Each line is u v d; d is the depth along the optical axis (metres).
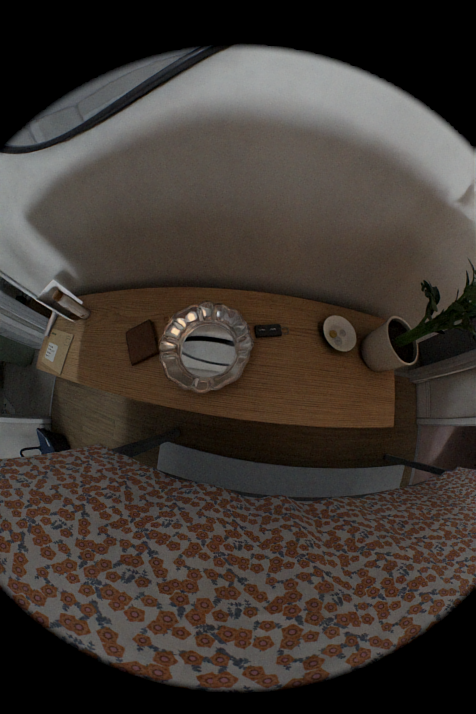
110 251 0.335
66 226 0.201
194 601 0.071
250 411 0.380
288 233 0.280
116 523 0.167
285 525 0.255
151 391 0.397
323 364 0.399
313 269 0.366
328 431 1.114
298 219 0.241
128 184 0.161
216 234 0.308
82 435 1.144
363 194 0.143
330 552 0.170
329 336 0.406
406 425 1.069
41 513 0.080
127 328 0.441
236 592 0.097
